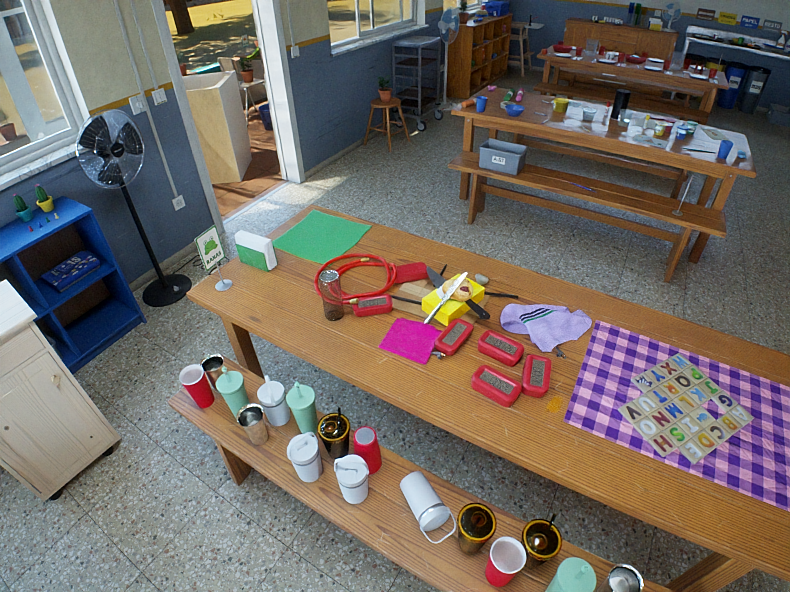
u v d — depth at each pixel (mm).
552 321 1363
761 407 1073
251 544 1556
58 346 2282
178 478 1769
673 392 1131
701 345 1267
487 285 1541
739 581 1310
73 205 2077
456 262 1654
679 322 1350
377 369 1268
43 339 1435
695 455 980
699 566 1032
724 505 883
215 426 1462
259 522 1622
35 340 1411
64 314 2386
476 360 1277
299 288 1573
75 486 1731
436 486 1271
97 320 2441
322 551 1532
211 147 3763
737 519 854
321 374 2194
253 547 1547
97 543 1542
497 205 3444
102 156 2140
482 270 1610
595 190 2669
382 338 1364
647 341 1293
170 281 2793
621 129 2730
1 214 1958
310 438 1258
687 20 5363
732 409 1068
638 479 959
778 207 3331
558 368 1237
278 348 2344
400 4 4486
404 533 1167
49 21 1901
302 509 1660
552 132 2840
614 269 2751
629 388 1164
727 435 1009
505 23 6244
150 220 2736
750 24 4939
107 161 2109
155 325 2520
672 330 1325
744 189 3586
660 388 1143
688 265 2751
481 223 3242
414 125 4958
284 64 3259
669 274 2589
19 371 1391
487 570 1029
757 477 921
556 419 1106
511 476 1728
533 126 2831
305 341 1367
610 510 1581
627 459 1002
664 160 2537
